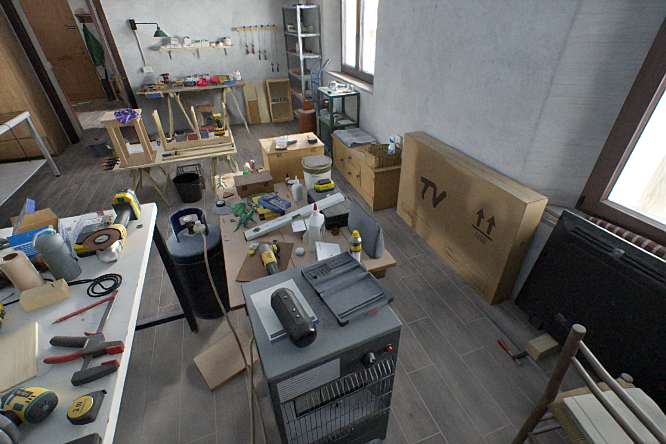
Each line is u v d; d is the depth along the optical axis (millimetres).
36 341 937
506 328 2070
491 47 1996
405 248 2772
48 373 861
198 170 4069
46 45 7094
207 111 5669
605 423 1165
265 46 5447
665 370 1395
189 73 5290
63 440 726
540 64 1731
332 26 4516
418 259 2648
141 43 4892
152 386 1823
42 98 4727
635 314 1470
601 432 1145
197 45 5035
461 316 2158
